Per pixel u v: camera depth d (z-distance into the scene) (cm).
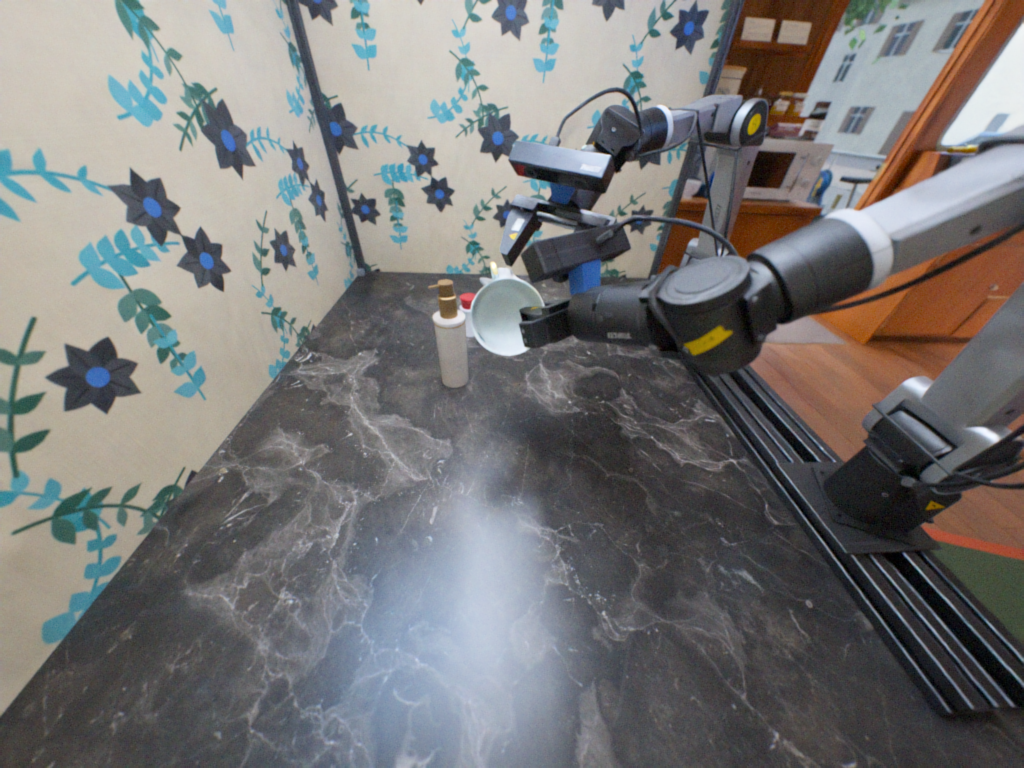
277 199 65.9
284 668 32.3
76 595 34.2
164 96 43.4
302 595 37.0
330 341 75.5
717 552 43.0
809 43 175.7
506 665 33.3
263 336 61.8
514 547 42.2
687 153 91.1
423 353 73.7
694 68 80.5
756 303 21.2
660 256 108.0
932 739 30.7
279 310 66.4
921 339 247.1
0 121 29.0
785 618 37.7
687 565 41.6
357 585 38.1
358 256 102.3
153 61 42.0
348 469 49.8
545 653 34.2
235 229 55.2
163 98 43.3
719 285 22.0
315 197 79.8
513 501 47.1
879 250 19.9
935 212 19.4
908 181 215.0
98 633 33.6
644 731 30.2
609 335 30.4
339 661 32.9
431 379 66.9
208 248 50.0
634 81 81.3
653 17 74.5
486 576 39.5
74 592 34.1
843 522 41.8
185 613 35.2
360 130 84.0
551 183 40.7
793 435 54.9
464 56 76.6
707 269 23.8
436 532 43.2
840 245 20.4
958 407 32.1
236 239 55.4
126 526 38.9
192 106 47.4
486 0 71.3
